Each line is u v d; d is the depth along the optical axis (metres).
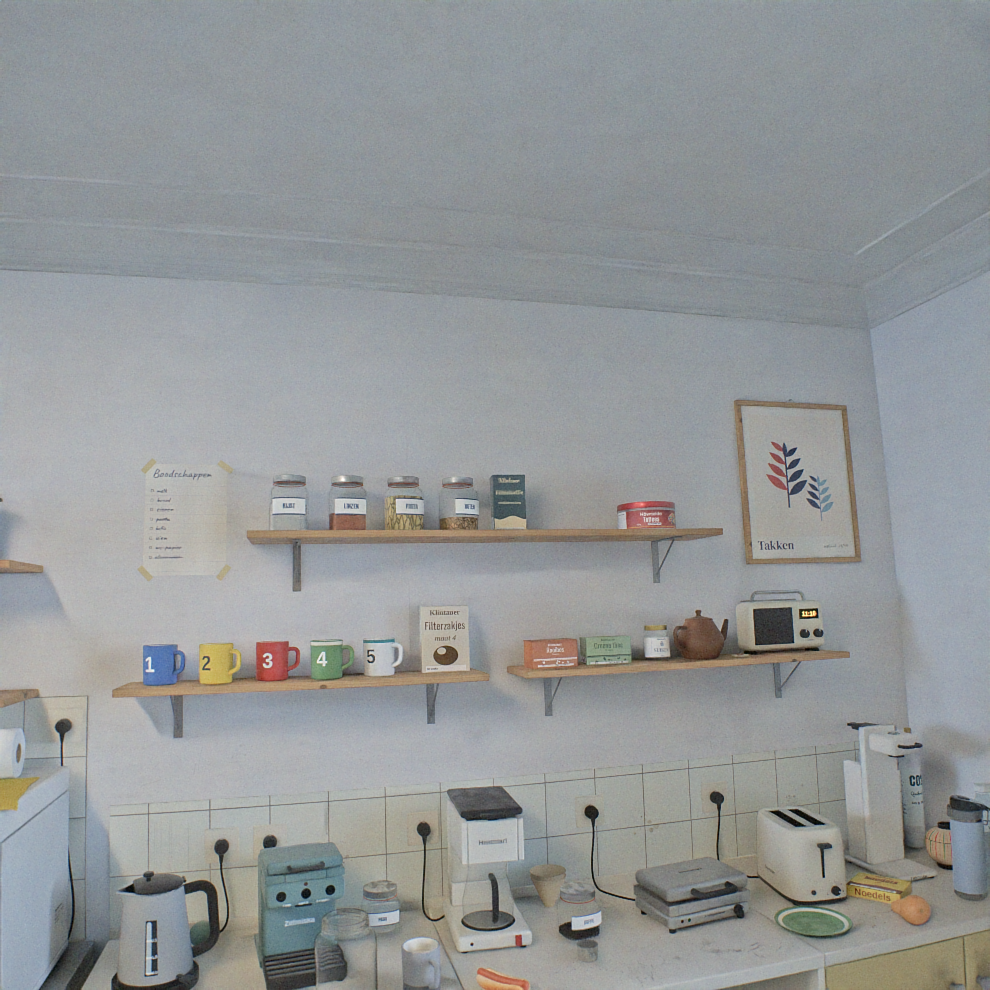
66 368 1.981
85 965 1.710
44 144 1.610
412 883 1.999
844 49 1.397
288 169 1.763
